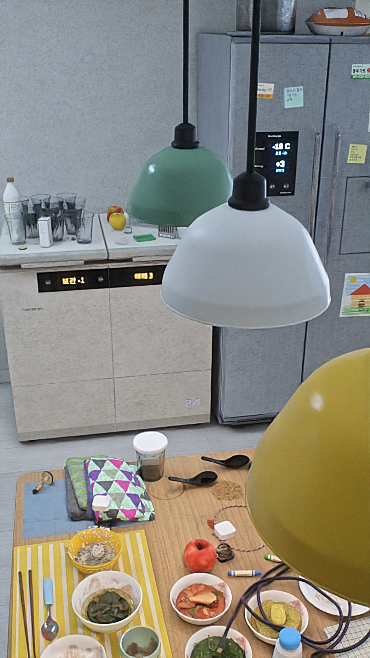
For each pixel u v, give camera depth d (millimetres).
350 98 2603
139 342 2992
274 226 784
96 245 2822
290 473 442
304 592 1365
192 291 787
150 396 3123
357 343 3100
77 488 1643
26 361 2926
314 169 2639
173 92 3186
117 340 2967
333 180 2675
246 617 1285
